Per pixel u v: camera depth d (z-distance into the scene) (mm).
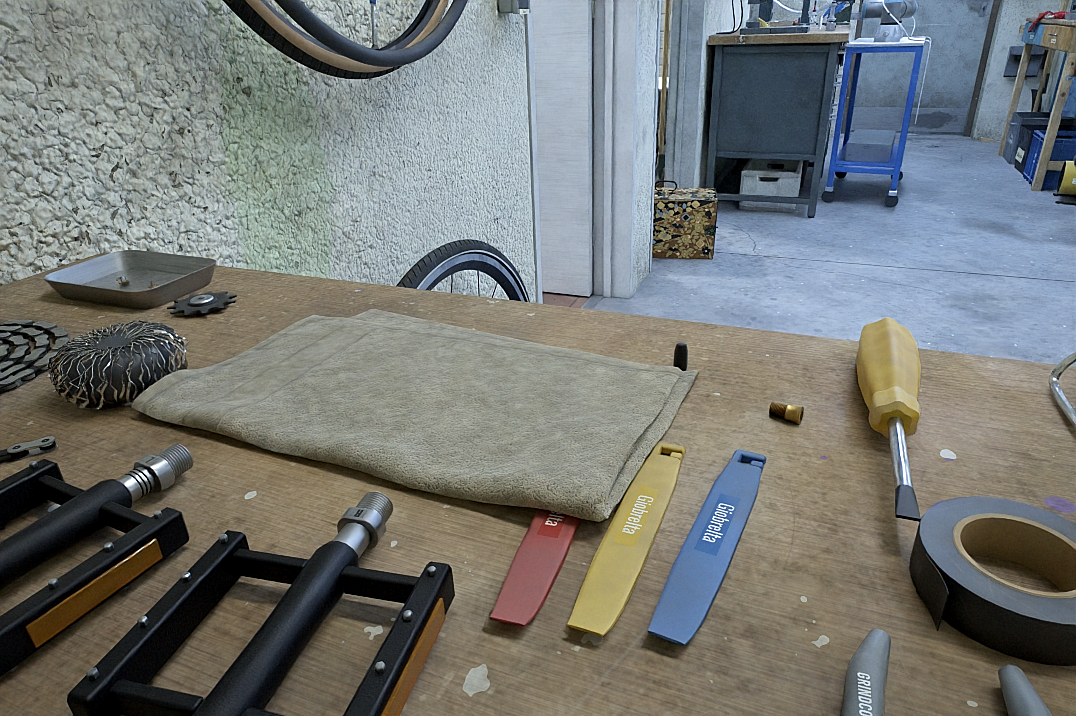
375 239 1136
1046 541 262
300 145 949
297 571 261
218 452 363
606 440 337
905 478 292
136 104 721
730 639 244
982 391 393
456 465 332
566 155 2570
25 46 617
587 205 2621
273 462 353
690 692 226
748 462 339
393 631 227
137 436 380
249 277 614
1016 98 4879
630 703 223
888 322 407
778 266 3053
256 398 398
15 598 274
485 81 1415
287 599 242
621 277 2740
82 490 308
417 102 1196
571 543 289
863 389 374
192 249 808
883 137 4043
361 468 335
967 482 320
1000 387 397
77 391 392
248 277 614
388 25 1092
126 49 704
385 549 292
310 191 982
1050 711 216
